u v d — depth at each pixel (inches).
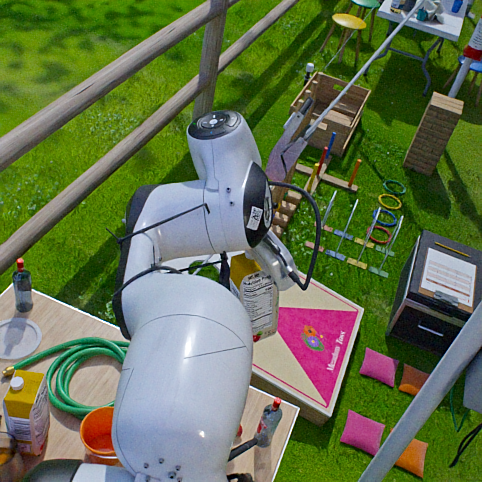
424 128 137.50
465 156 155.74
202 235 27.15
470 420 91.50
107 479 17.22
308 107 40.81
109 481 17.15
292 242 115.48
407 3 168.11
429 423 89.21
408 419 54.53
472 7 260.84
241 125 27.90
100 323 54.70
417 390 92.66
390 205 131.71
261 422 46.50
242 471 46.53
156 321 18.97
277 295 39.38
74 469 17.29
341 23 178.80
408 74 189.82
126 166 123.05
